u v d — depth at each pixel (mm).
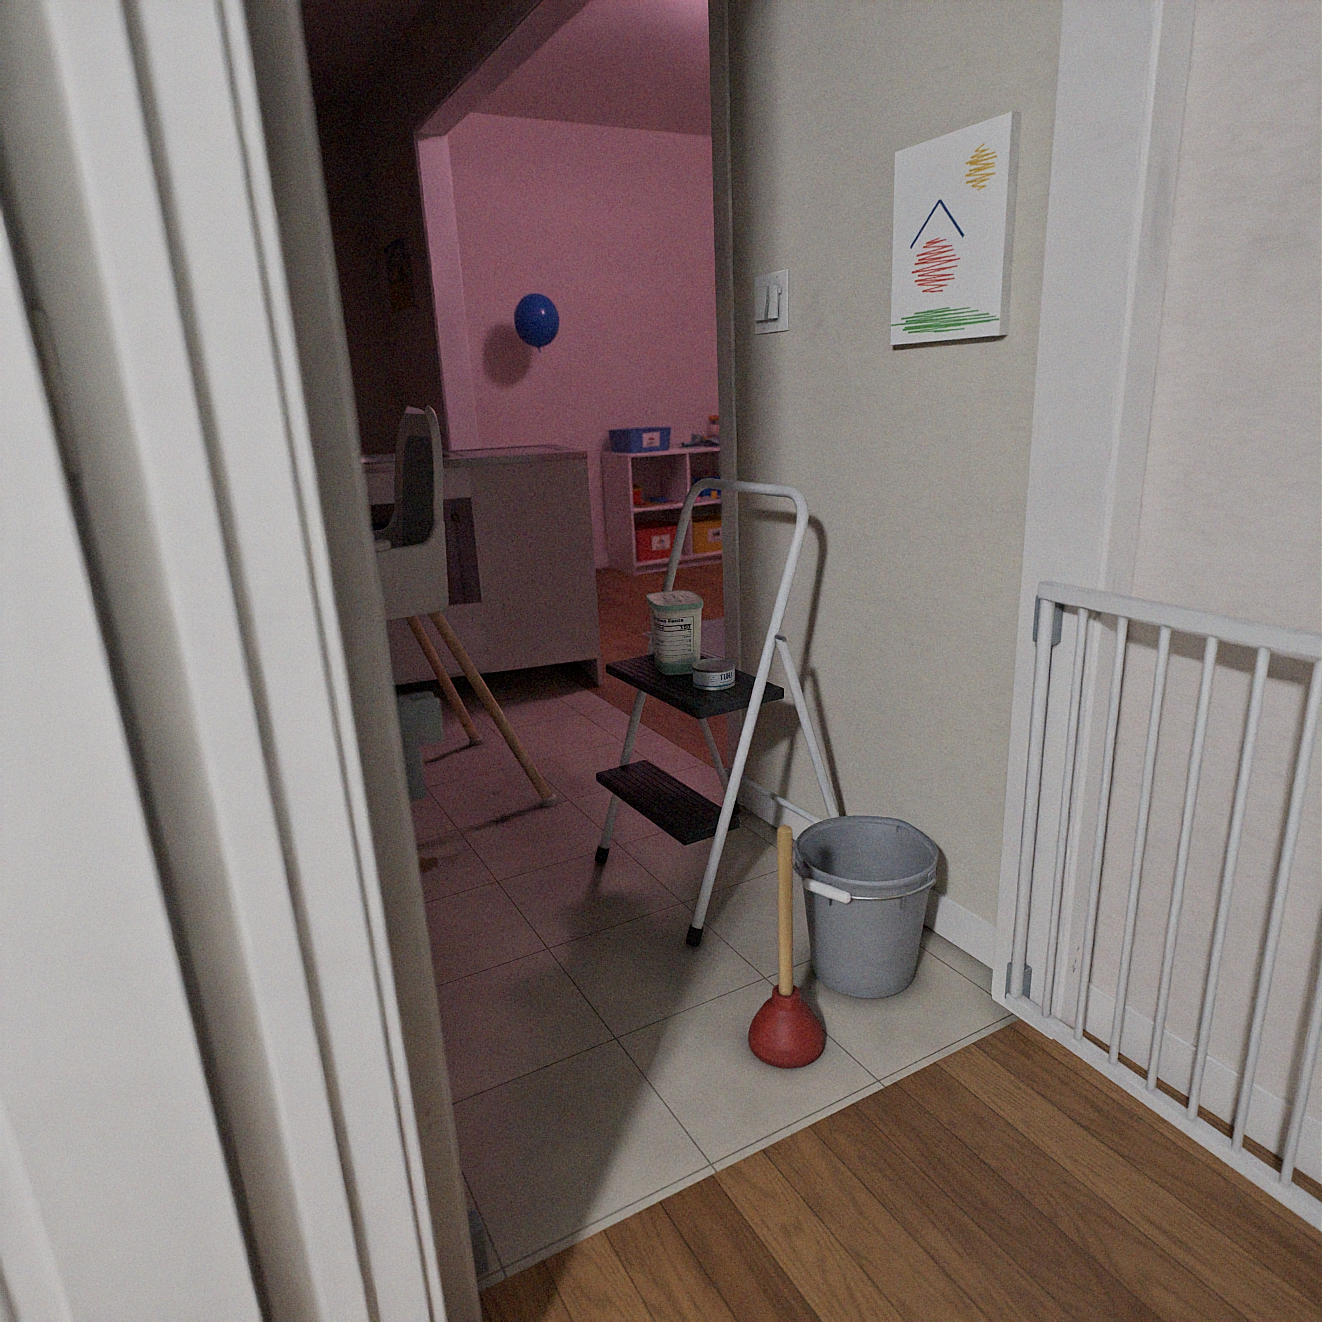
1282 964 1196
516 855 2153
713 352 5685
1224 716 1204
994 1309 1056
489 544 3097
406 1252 797
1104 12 1103
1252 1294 1059
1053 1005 1461
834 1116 1344
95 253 526
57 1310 627
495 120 4751
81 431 543
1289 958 1186
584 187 5056
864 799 1912
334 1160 729
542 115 4789
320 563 632
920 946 1737
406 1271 802
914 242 1494
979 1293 1075
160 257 532
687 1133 1326
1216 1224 1148
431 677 3160
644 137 5152
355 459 745
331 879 684
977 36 1345
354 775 679
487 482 3040
